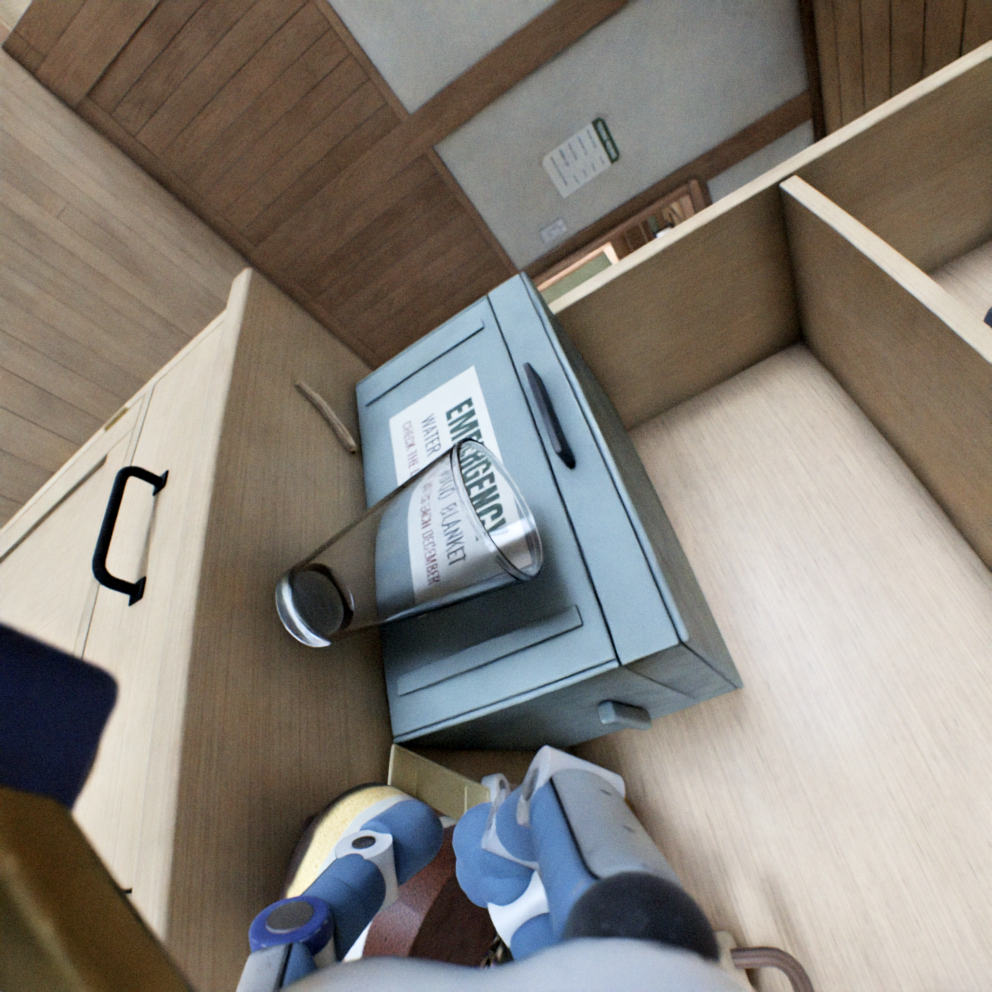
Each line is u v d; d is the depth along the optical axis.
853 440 0.577
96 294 1.449
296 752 0.291
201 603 0.284
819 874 0.431
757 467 0.628
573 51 1.850
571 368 0.414
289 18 1.620
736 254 0.544
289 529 0.375
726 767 0.512
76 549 0.488
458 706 0.346
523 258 2.544
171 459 0.419
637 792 0.547
